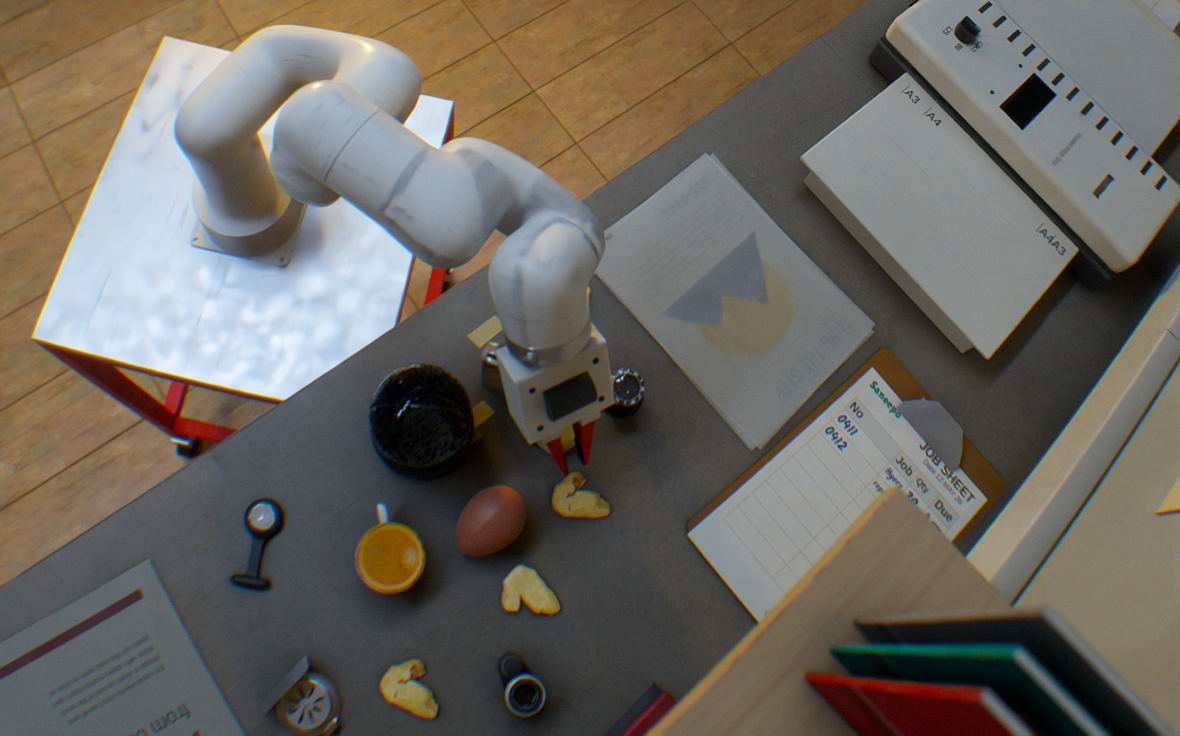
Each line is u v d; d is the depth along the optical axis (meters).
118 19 1.928
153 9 1.972
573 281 0.728
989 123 1.204
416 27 2.163
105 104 1.809
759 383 1.011
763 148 1.201
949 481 0.999
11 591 0.661
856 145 1.179
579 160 2.088
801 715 0.450
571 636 0.803
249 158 0.928
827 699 0.453
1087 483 0.861
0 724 0.591
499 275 0.714
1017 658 0.314
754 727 0.440
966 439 1.036
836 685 0.425
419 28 2.164
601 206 1.088
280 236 1.049
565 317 0.728
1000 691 0.339
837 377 1.044
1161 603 0.582
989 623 0.364
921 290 1.089
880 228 1.117
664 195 1.117
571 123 2.138
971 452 1.028
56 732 0.606
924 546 0.526
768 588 0.878
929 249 1.118
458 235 0.706
